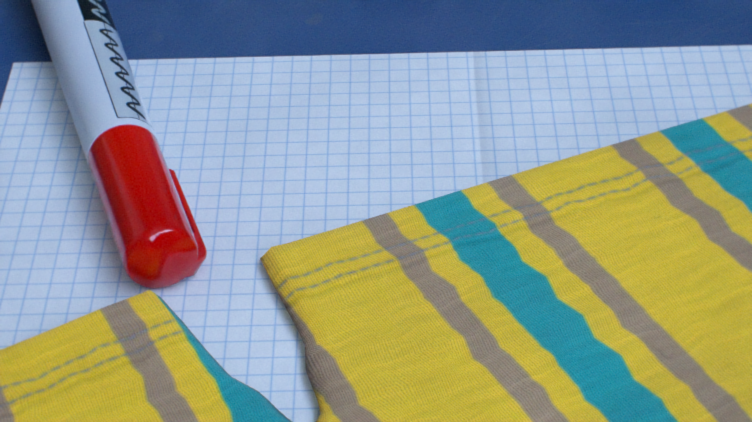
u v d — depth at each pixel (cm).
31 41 45.2
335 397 34.0
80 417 33.7
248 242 38.5
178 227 36.5
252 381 35.1
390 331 35.4
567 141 41.1
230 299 37.0
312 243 37.7
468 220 38.2
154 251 36.4
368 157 40.8
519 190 39.0
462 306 36.0
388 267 37.0
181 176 40.5
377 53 44.4
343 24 45.5
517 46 44.4
